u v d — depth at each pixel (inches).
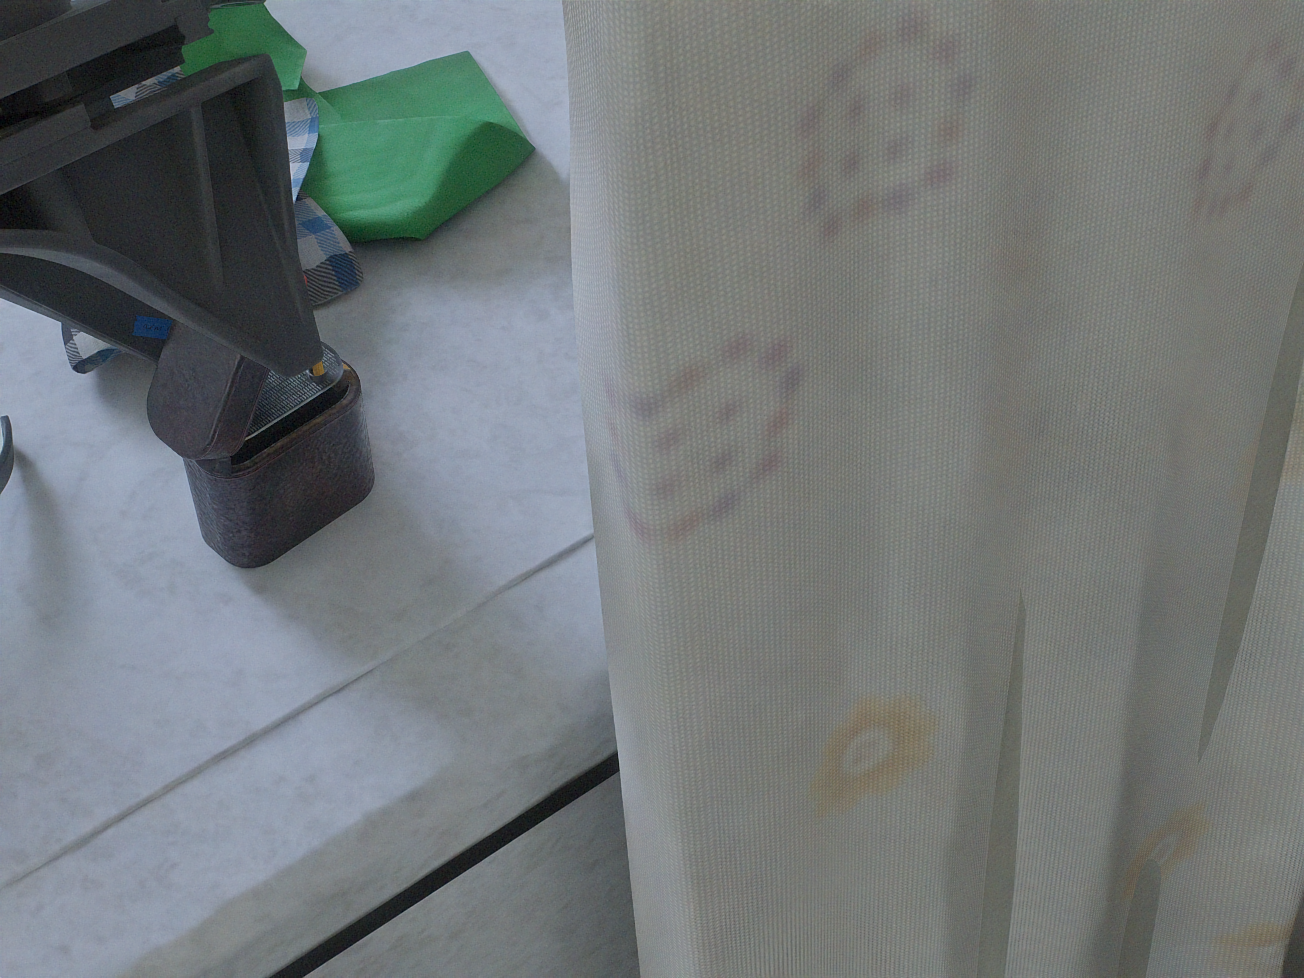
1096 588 21.26
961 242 16.41
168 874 20.17
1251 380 21.31
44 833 20.46
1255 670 25.31
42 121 17.79
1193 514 22.16
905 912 22.42
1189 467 21.47
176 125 19.21
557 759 21.67
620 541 16.80
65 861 20.28
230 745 21.16
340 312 25.56
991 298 17.08
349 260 25.74
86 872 20.19
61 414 24.43
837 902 21.70
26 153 17.69
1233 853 27.55
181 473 23.75
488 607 22.39
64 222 18.25
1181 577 22.80
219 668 21.83
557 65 28.96
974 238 16.46
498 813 21.54
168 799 20.76
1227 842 27.43
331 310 25.59
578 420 24.24
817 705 19.14
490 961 23.31
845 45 14.61
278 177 20.03
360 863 20.50
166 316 21.81
